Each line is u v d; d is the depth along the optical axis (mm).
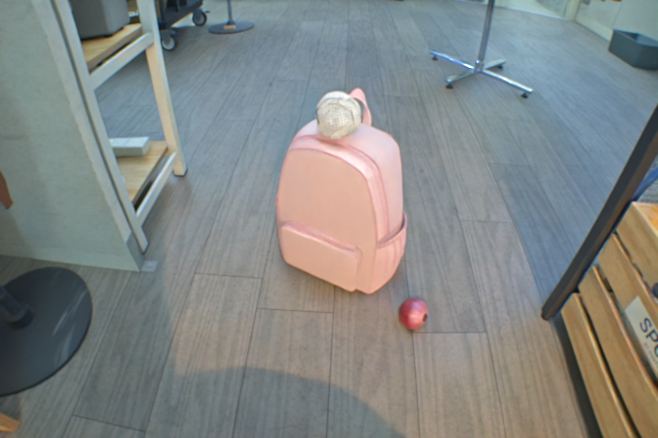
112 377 725
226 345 810
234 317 866
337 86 1811
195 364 770
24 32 527
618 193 598
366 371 775
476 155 1394
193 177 1257
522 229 1102
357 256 827
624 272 590
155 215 1115
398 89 1808
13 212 831
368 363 789
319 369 777
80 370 727
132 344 792
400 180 804
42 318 787
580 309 726
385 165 743
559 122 1660
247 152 1370
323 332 845
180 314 863
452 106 1696
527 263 1000
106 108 1679
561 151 1457
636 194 642
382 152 744
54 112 634
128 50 823
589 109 1821
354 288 887
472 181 1272
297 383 752
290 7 3148
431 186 1244
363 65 2037
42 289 854
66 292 857
